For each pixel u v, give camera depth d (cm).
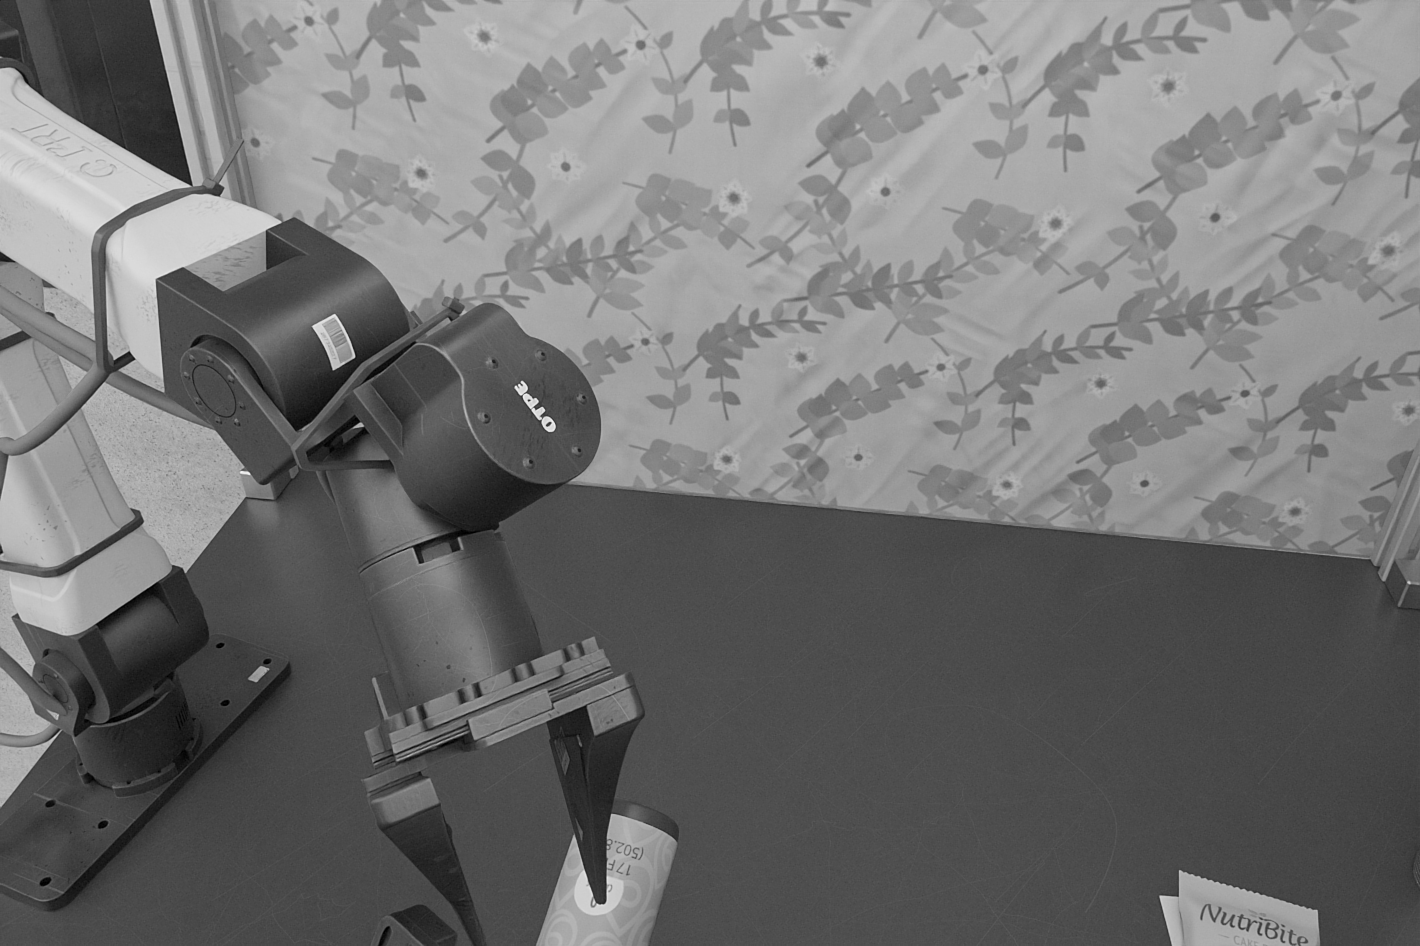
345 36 80.5
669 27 78.1
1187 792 74.7
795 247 85.8
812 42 77.8
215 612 84.3
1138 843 71.2
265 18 80.3
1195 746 78.0
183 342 43.0
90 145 47.2
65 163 45.9
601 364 92.7
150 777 69.7
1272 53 75.5
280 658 79.4
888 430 93.5
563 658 42.9
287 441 41.7
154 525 123.7
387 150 84.7
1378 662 85.6
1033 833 71.5
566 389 41.8
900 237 84.6
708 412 94.2
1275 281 83.8
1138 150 79.6
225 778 72.1
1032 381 89.9
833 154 81.8
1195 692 82.1
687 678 81.0
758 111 80.6
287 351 42.0
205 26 79.8
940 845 70.4
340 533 92.4
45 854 65.9
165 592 64.9
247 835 68.8
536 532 93.6
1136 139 79.2
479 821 70.3
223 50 81.5
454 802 71.4
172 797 70.8
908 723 78.5
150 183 46.3
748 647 83.8
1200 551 95.6
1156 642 86.2
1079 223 82.8
